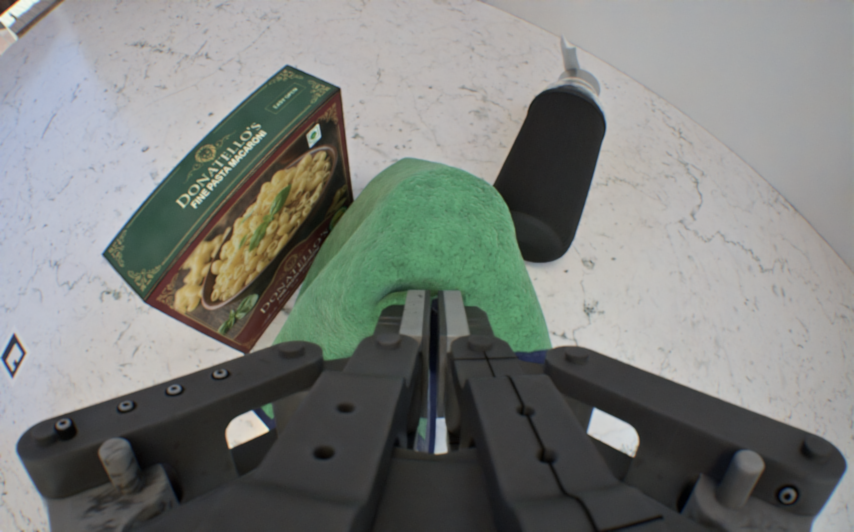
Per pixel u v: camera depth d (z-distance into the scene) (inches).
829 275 12.45
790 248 12.69
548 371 2.71
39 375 8.70
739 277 11.81
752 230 12.74
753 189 13.66
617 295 11.15
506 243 4.99
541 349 5.06
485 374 2.56
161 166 11.77
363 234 5.14
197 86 13.25
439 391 3.43
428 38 14.86
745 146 13.65
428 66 14.14
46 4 32.12
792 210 13.61
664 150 13.70
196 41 14.39
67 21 15.83
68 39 14.98
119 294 10.02
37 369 8.76
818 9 6.86
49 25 15.84
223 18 15.09
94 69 13.79
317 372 2.76
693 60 12.45
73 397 8.67
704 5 10.18
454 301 4.17
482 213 5.04
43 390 8.56
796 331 11.16
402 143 12.59
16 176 11.33
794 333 11.12
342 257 5.23
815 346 10.96
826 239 13.14
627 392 2.21
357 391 2.00
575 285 11.17
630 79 15.23
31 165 11.57
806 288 11.99
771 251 12.47
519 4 15.48
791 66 9.30
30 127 12.37
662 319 10.96
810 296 11.86
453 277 4.73
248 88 13.25
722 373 10.38
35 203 10.92
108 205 11.10
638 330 10.78
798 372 10.49
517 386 2.03
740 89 11.83
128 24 15.19
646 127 14.07
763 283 11.83
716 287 11.55
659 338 10.72
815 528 7.95
